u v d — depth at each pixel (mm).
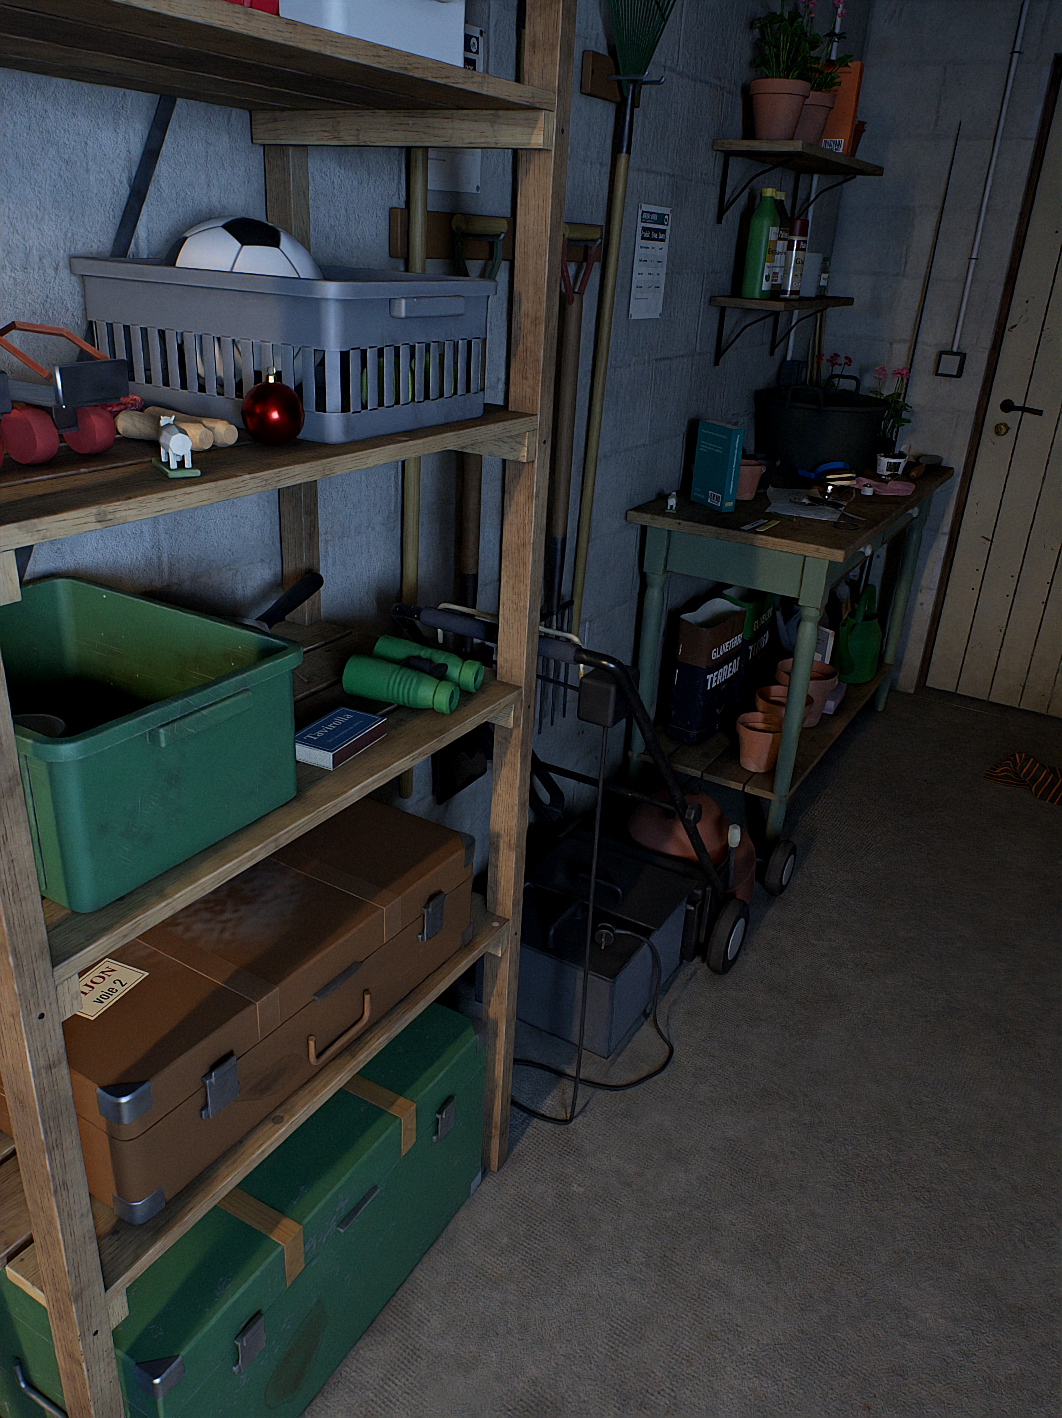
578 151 2030
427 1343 1517
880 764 3325
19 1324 1247
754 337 3100
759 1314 1586
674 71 2283
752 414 3254
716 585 3374
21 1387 1283
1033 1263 1693
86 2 697
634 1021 2079
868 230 3451
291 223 1377
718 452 2629
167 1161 1077
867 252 3474
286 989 1175
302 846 1426
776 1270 1656
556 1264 1645
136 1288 1204
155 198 1256
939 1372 1519
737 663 3016
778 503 2772
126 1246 1051
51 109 1121
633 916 2084
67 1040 1070
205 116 1287
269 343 1033
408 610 1587
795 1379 1498
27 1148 905
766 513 2669
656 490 2762
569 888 2161
